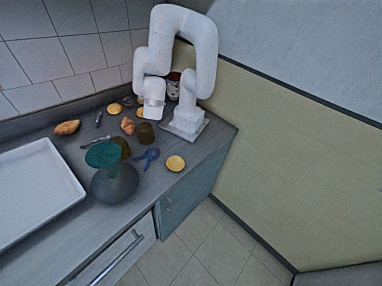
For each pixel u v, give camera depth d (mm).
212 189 1452
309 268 1085
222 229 1390
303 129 687
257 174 994
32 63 612
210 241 1317
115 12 709
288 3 534
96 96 838
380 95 497
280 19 566
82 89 784
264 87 713
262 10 588
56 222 503
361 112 542
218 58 796
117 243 680
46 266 435
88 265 597
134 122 808
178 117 792
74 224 505
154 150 738
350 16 463
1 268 423
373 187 622
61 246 466
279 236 1135
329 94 574
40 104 698
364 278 746
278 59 627
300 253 1073
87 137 741
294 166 799
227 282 1158
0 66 562
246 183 1103
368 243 739
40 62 626
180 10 482
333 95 568
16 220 493
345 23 475
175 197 774
